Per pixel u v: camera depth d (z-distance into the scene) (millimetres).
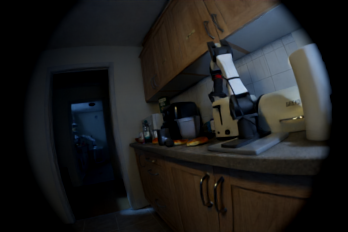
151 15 1288
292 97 380
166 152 660
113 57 1672
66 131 2464
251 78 805
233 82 430
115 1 946
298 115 342
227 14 547
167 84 1235
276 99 445
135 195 1558
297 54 216
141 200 1568
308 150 179
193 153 463
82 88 2771
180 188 682
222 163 347
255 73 771
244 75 849
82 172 3026
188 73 1047
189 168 568
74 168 2428
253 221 297
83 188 2295
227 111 551
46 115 1137
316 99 194
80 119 5123
